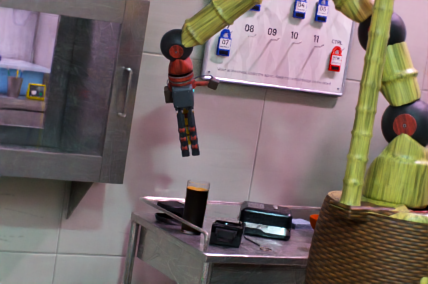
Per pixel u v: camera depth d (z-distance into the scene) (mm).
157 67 3136
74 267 3125
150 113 3151
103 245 3156
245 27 3231
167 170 3211
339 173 3506
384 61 2358
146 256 3049
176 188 3236
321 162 3465
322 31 3361
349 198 2384
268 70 3295
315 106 3416
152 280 3253
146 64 3118
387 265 2359
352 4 2520
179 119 2760
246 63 3255
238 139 3306
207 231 2992
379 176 2498
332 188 3503
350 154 2382
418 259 2352
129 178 3157
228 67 3229
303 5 3299
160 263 2971
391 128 2497
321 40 3366
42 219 3052
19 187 3002
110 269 3180
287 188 3421
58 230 3081
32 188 3021
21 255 3041
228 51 3206
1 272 3021
